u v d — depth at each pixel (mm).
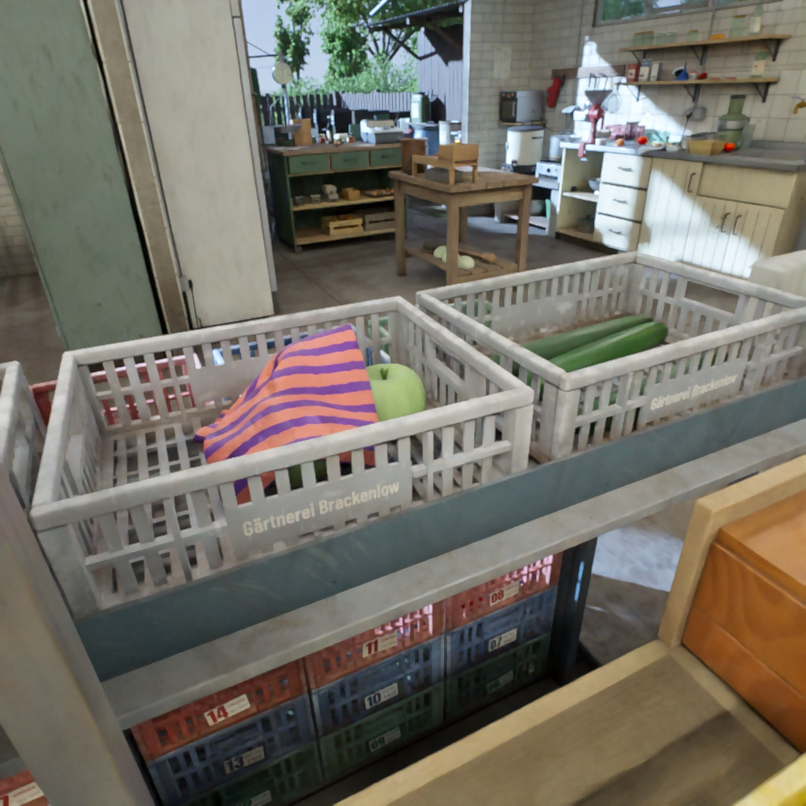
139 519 416
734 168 3827
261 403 552
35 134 2630
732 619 482
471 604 1401
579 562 1260
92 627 377
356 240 5859
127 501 397
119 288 3063
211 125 3173
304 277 4752
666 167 4268
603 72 5413
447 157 3622
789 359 723
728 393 671
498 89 6261
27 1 2427
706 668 528
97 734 250
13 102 2549
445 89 7905
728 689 509
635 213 4622
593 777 448
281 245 5766
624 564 1716
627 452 552
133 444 669
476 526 502
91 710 245
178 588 395
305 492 465
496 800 436
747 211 3796
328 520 488
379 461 482
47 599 223
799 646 431
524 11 6014
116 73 2631
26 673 221
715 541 482
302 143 5489
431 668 1262
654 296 886
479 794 440
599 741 473
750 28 4025
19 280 4928
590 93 4715
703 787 440
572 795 437
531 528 525
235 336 672
